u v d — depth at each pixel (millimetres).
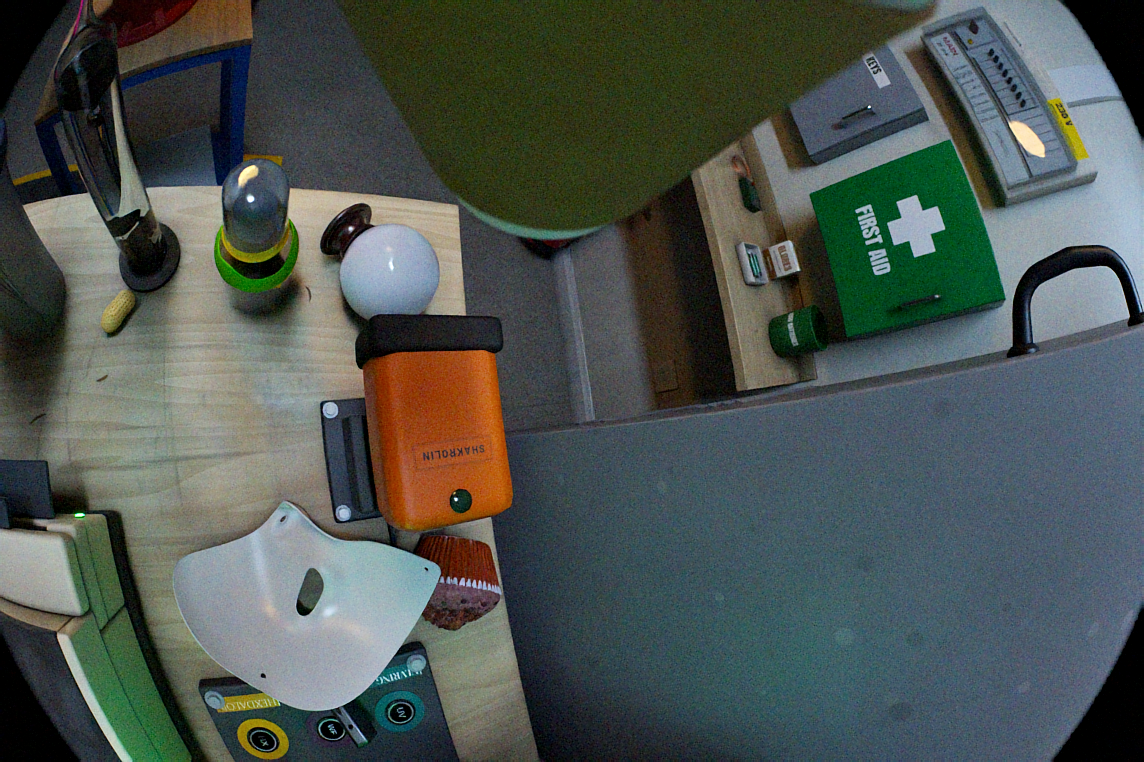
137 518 201
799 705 184
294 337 303
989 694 94
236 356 272
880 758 132
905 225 599
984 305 505
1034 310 475
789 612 198
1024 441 108
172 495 224
